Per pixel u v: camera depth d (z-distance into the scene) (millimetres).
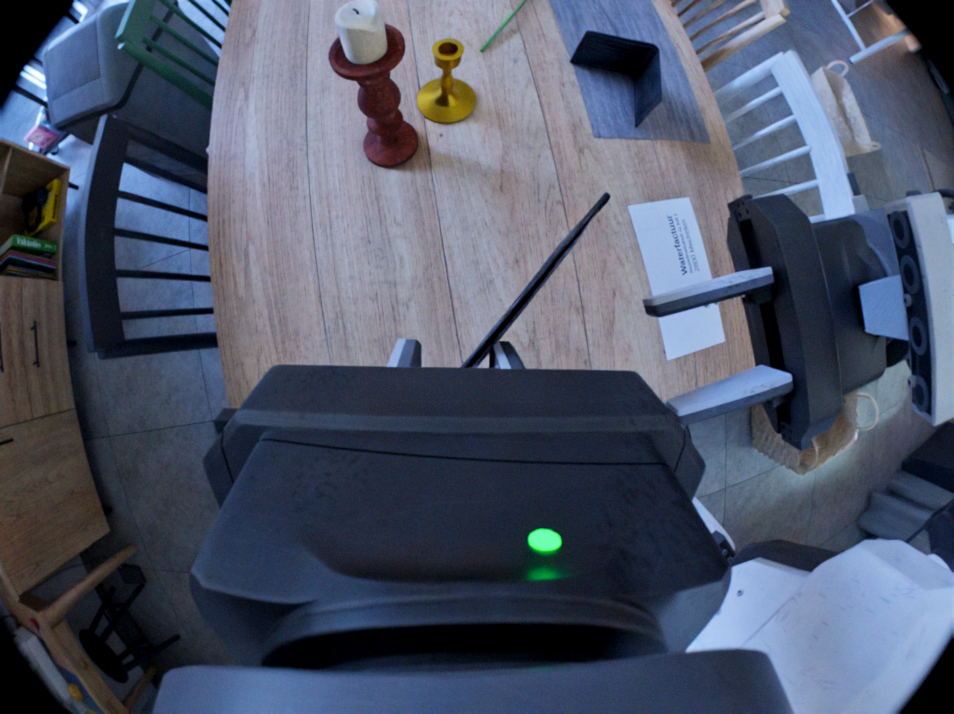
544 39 524
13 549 526
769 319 177
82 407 1176
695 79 549
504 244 545
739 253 182
